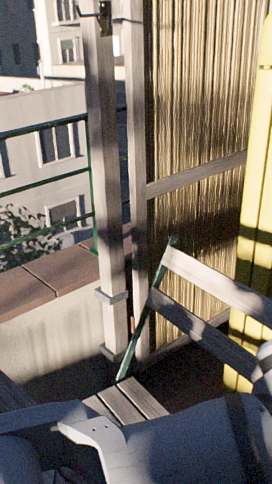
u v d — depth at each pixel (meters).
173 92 1.286
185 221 1.517
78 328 1.559
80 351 1.606
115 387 1.129
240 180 1.610
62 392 1.627
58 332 1.511
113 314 1.514
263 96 1.059
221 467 0.308
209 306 1.780
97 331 1.621
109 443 0.320
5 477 0.308
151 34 1.173
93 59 1.148
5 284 1.486
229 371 1.484
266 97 1.055
